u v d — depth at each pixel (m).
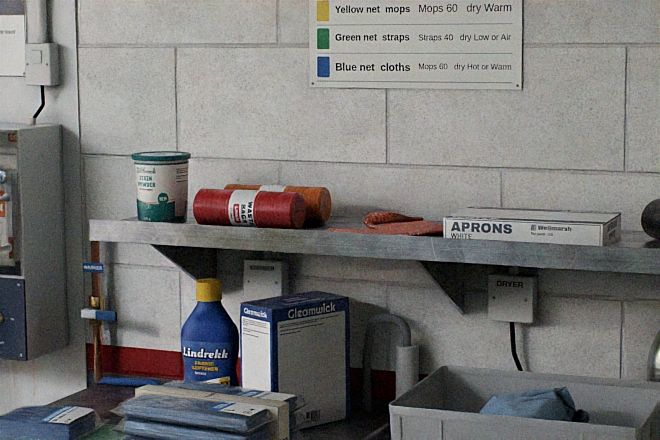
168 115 2.973
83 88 3.045
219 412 2.409
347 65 2.801
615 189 2.630
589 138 2.637
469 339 2.774
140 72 2.987
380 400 2.863
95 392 3.024
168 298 3.025
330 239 2.528
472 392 2.614
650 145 2.595
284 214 2.630
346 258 2.855
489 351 2.761
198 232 2.630
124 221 2.688
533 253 2.388
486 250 2.419
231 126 2.919
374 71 2.781
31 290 2.996
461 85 2.716
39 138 2.997
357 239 2.508
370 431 2.720
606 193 2.637
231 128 2.920
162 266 3.021
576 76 2.633
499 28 2.674
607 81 2.612
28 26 3.075
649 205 2.497
